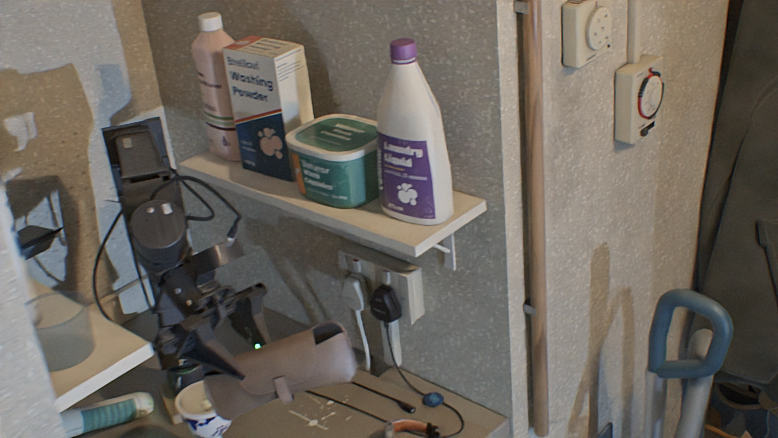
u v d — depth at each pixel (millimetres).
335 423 1532
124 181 1243
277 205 1423
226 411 1179
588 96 1425
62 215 1704
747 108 1688
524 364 1488
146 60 1750
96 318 1049
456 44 1274
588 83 1416
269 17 1499
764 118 1664
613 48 1444
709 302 1411
